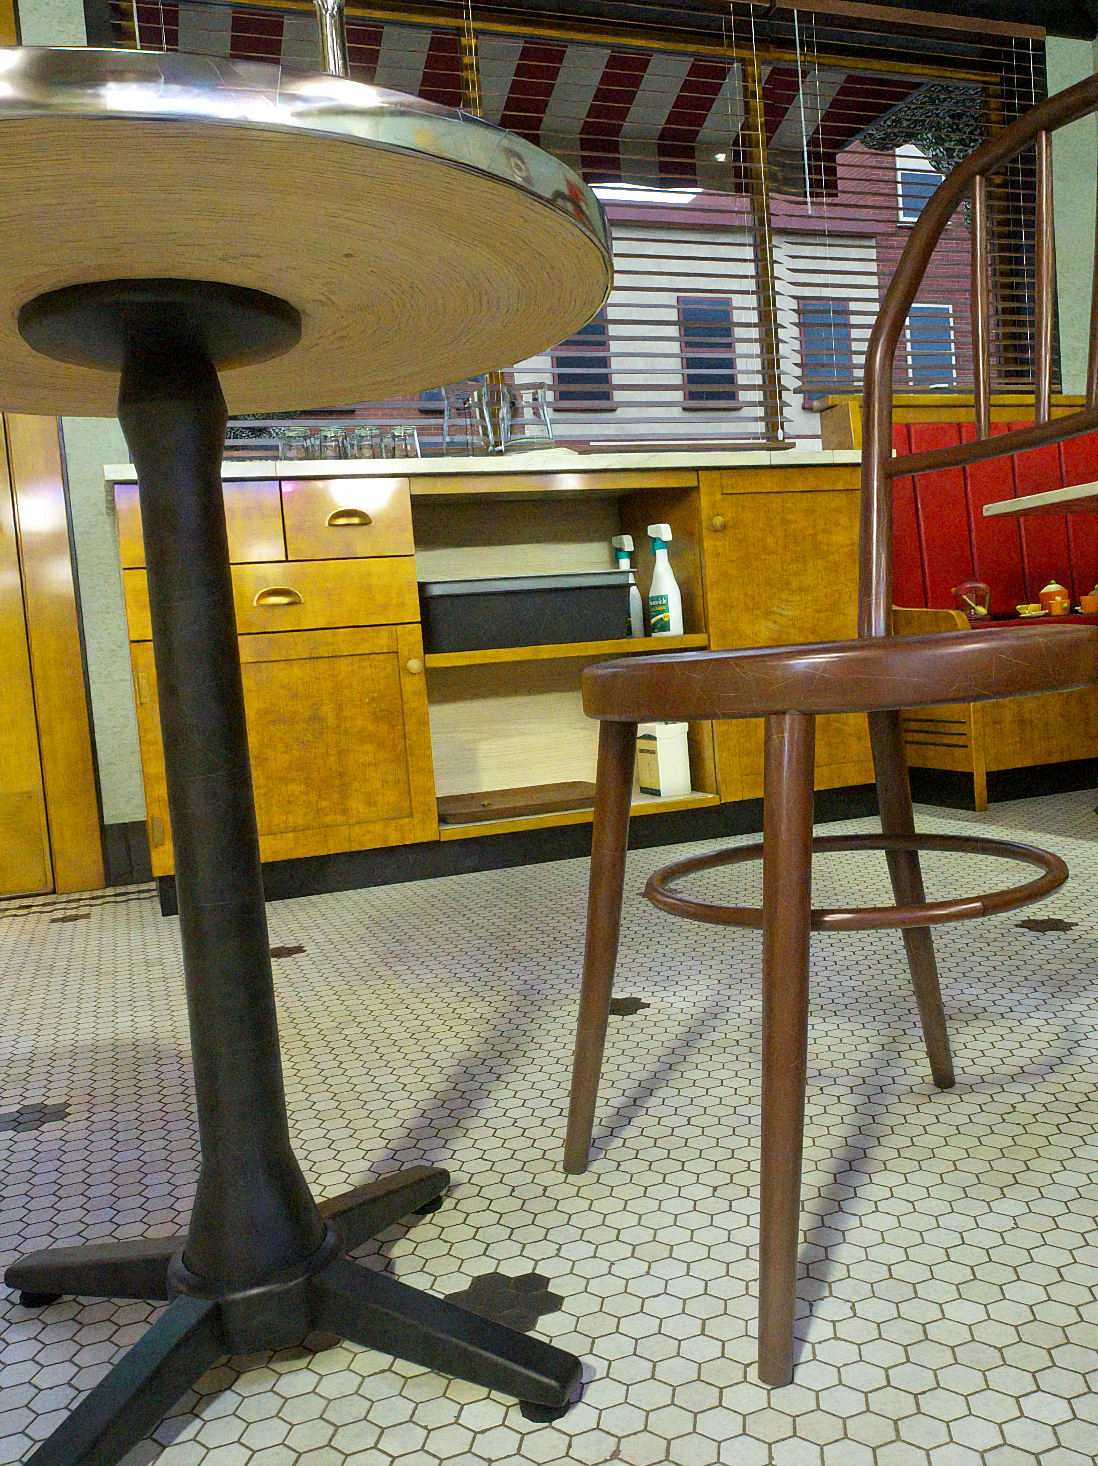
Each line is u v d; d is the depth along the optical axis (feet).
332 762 8.145
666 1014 4.992
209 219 2.040
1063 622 9.865
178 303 2.340
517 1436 2.361
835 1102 3.913
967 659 2.486
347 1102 4.266
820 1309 2.720
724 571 9.086
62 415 3.388
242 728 2.635
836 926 2.668
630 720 2.804
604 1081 4.271
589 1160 3.617
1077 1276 2.772
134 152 1.763
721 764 9.137
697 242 10.740
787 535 9.292
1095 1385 2.376
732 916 2.780
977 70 12.256
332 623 8.085
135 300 2.314
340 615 8.101
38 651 9.055
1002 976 5.149
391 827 8.276
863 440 3.807
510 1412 2.438
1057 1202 3.129
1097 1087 3.865
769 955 2.511
